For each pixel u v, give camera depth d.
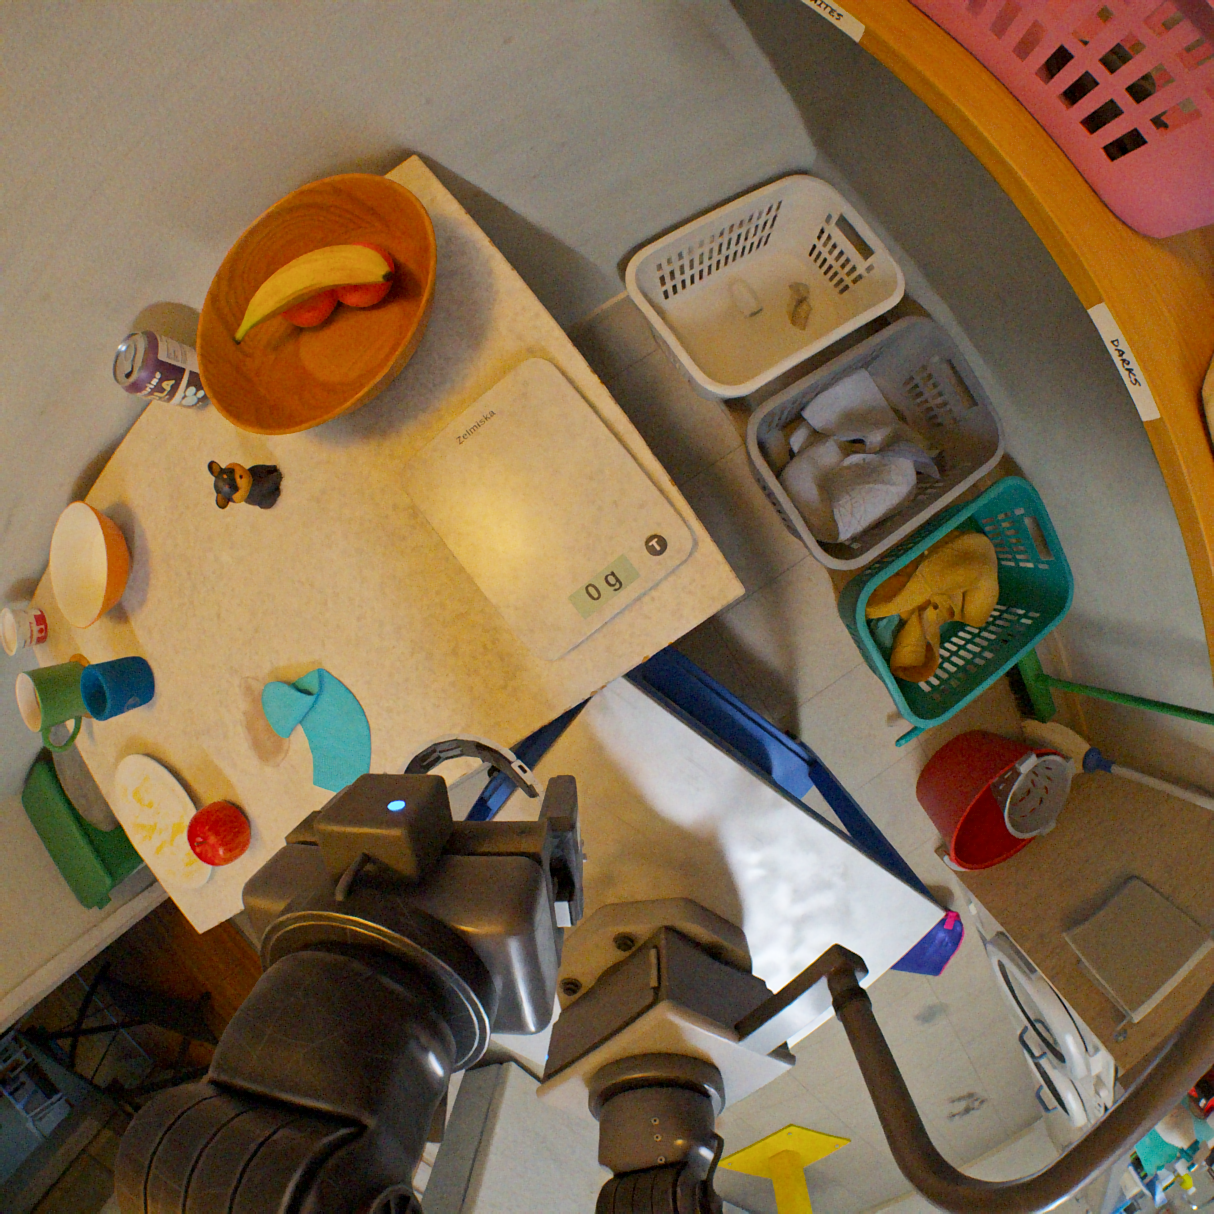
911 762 1.218
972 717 1.194
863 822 0.756
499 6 0.271
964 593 1.040
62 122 0.121
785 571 1.175
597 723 0.512
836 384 0.988
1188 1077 0.064
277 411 0.393
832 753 1.225
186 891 0.533
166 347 0.350
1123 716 0.938
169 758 0.503
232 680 0.482
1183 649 0.658
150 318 0.367
